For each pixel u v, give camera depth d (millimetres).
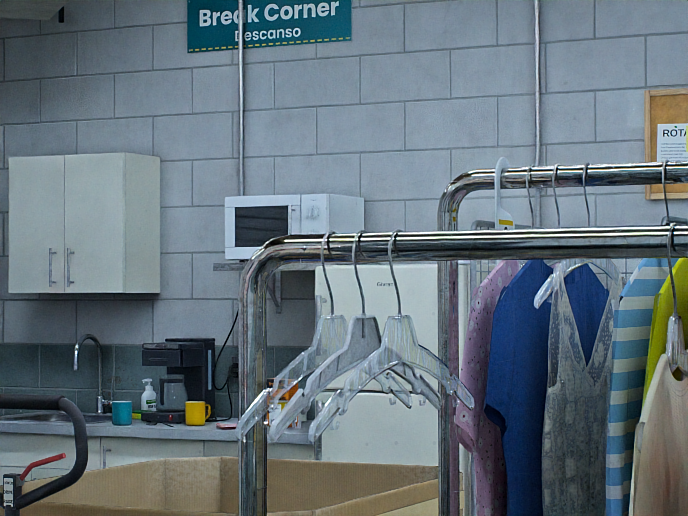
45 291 7283
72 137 7604
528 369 2288
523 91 6665
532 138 6644
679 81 6392
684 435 1648
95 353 7524
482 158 6736
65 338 7597
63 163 7257
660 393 1542
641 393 2220
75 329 7576
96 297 7528
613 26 6510
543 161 6623
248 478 1852
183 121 7350
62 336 7604
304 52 7097
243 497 1854
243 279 1862
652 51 6440
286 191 7120
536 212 6594
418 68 6866
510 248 1724
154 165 7350
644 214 6440
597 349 2536
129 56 7480
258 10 7192
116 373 7473
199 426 6732
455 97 6793
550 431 2371
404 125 6892
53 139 7649
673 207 6392
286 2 7133
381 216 6924
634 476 1463
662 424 1543
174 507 5078
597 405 2535
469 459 6072
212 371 7073
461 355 6026
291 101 7119
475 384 2234
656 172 2352
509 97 6690
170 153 7375
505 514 2321
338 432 6232
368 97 6962
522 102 6666
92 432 6779
